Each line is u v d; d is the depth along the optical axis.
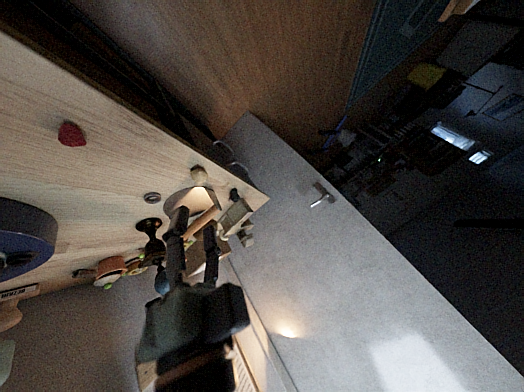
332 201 0.678
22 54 0.079
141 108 0.319
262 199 0.619
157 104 0.408
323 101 1.495
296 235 0.737
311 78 1.145
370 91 1.894
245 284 0.823
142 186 0.217
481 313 0.929
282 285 0.724
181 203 0.310
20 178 0.122
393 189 3.297
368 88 1.787
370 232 0.587
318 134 2.076
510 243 1.179
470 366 0.392
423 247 1.967
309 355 0.608
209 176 0.298
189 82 0.711
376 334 0.516
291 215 0.767
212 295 0.076
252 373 0.505
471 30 1.773
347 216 0.640
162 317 0.063
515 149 2.404
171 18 0.501
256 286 0.789
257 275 0.798
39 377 0.218
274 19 0.681
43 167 0.127
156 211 0.284
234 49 0.700
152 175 0.213
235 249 0.897
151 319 0.066
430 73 1.960
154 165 0.202
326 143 2.382
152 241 0.266
